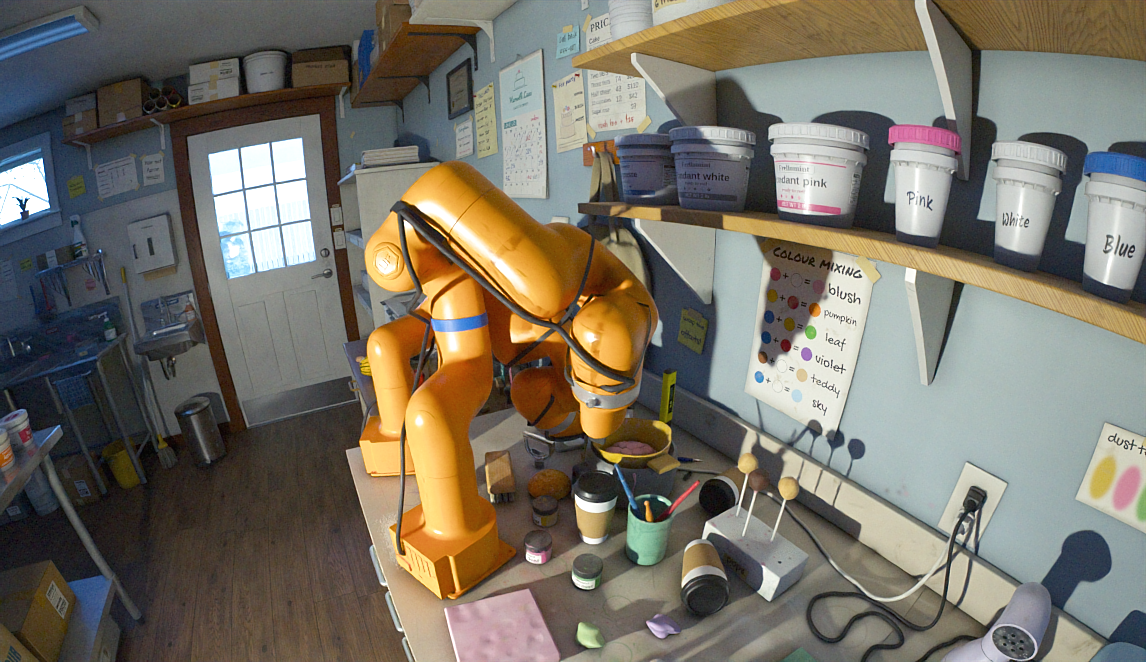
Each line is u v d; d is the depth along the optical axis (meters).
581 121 1.055
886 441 0.574
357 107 2.473
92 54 1.247
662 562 0.649
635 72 0.722
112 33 1.159
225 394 2.819
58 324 2.064
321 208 2.696
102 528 1.930
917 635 0.439
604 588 0.614
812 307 0.653
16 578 0.967
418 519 0.655
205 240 2.425
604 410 0.501
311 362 3.053
